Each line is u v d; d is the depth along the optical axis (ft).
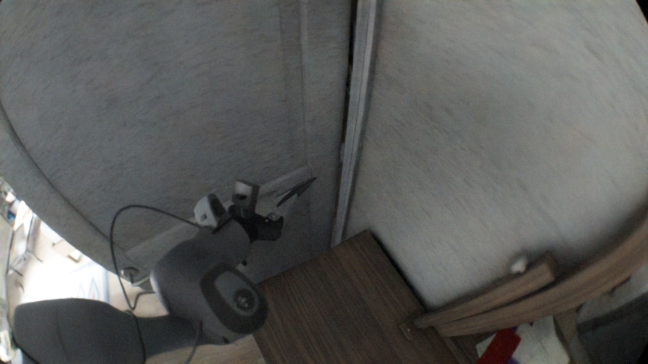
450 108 1.056
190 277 0.837
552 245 0.660
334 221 5.732
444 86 1.029
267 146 1.841
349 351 1.678
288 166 2.186
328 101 1.845
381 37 1.262
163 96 1.078
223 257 1.028
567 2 0.224
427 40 0.976
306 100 1.732
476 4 0.617
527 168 0.740
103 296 3.878
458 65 0.888
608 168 0.321
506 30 0.565
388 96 1.477
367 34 1.290
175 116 1.212
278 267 3.778
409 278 2.114
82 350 0.296
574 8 0.210
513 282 0.705
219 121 1.434
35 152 0.594
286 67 1.439
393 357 1.610
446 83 1.008
